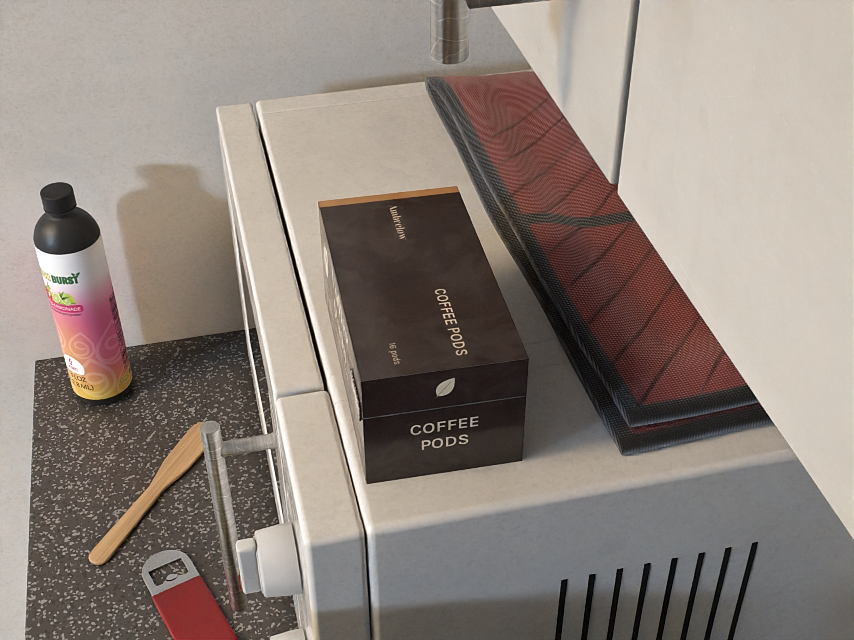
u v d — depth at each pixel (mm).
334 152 854
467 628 640
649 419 610
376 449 582
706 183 281
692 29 276
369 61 983
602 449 615
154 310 1088
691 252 296
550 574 627
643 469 603
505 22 427
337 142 865
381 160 845
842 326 230
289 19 943
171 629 849
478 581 616
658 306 691
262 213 795
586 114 357
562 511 597
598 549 623
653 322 679
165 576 891
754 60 249
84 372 1013
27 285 1040
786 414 259
